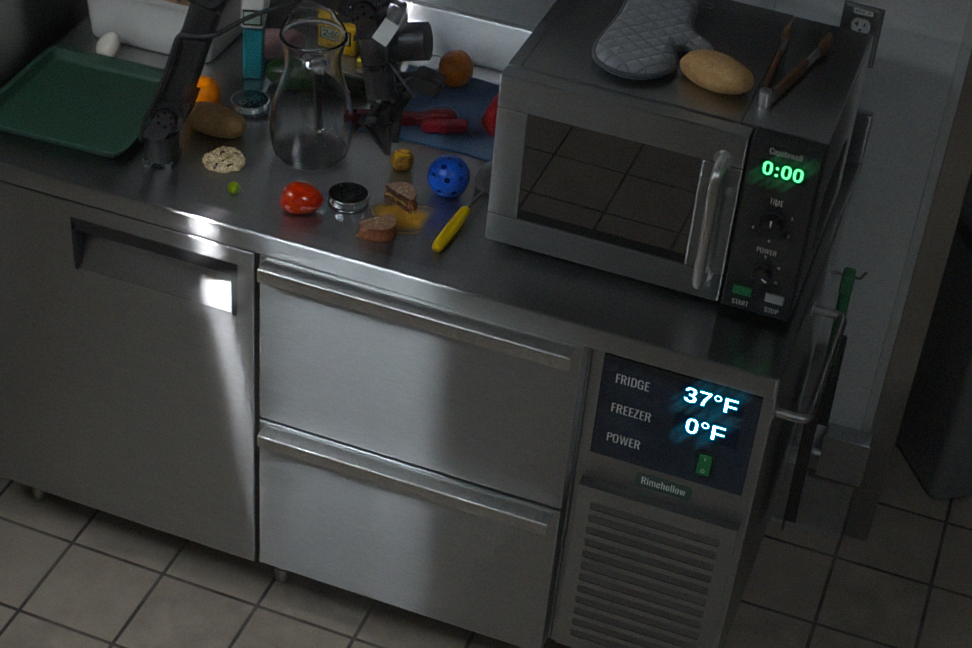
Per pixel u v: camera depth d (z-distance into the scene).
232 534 3.382
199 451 3.285
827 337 3.554
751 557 3.368
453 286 2.869
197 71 2.951
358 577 3.334
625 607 3.172
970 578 3.742
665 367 2.803
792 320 2.869
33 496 3.696
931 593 3.699
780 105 2.753
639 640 3.214
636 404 2.931
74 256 3.116
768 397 2.767
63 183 3.027
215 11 2.877
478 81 3.386
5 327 3.282
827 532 3.812
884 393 3.579
